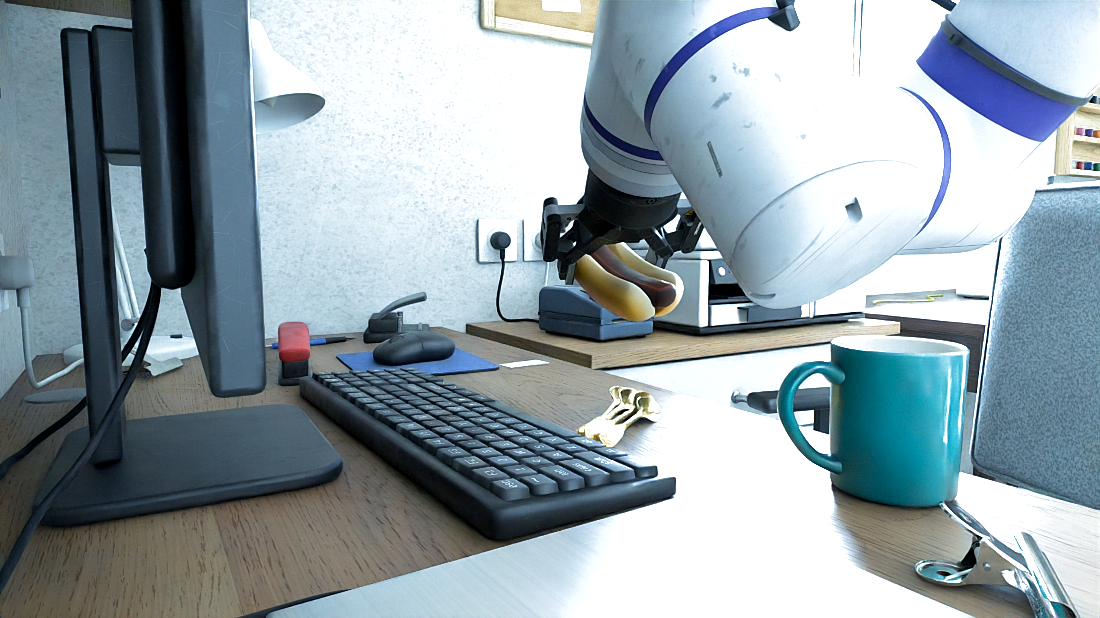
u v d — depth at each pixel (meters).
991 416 1.042
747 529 0.340
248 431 0.561
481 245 1.368
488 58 1.351
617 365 1.021
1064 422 0.940
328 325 1.240
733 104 0.340
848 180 0.307
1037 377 0.975
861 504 0.435
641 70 0.386
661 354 1.062
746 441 0.570
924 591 0.328
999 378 1.030
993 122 0.377
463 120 1.336
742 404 1.177
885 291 2.048
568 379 0.822
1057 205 0.968
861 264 0.359
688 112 0.358
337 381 0.693
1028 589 0.327
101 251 0.464
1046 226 0.980
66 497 0.418
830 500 0.441
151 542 0.384
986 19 0.366
